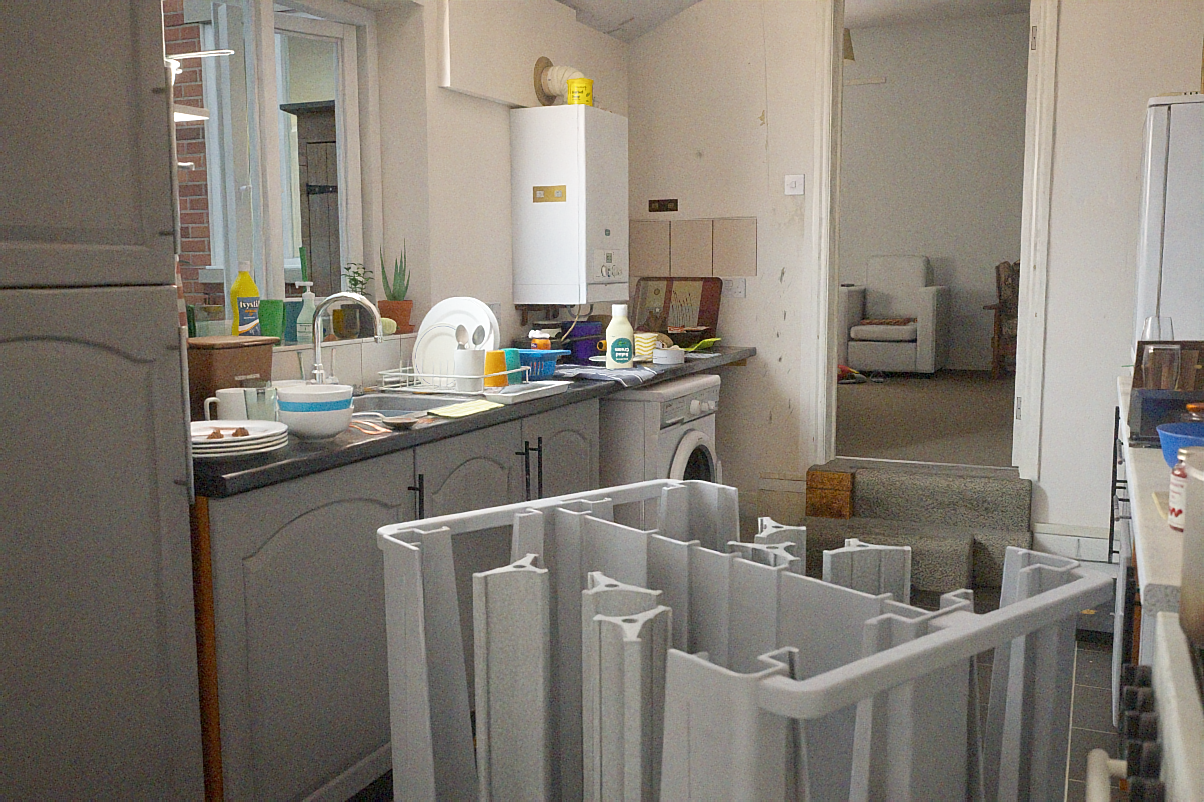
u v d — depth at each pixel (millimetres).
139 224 1776
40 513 1628
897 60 8832
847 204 9128
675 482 2187
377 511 2354
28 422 1603
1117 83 4089
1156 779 917
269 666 2059
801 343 4699
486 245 3836
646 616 1439
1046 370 4307
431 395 3034
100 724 1746
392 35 3482
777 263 4702
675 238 4871
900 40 8805
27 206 1585
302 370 2846
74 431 1676
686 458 3791
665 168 4861
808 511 4643
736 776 1172
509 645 1672
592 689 1557
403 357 3406
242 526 1975
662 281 4917
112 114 1713
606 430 3723
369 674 2350
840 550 1765
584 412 3275
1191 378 2345
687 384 3852
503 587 1656
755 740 1166
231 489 1903
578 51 4425
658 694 1469
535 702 1683
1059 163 4202
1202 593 1002
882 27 8850
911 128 8848
